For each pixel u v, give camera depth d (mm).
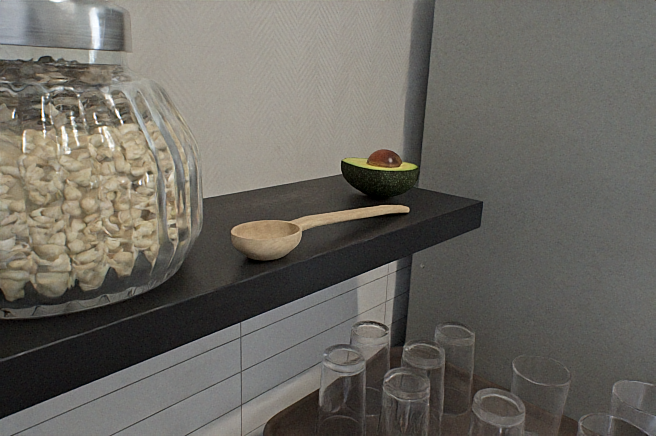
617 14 585
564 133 643
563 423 695
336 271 432
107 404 533
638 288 619
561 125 644
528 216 692
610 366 656
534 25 646
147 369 558
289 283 393
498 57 683
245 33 567
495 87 692
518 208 700
